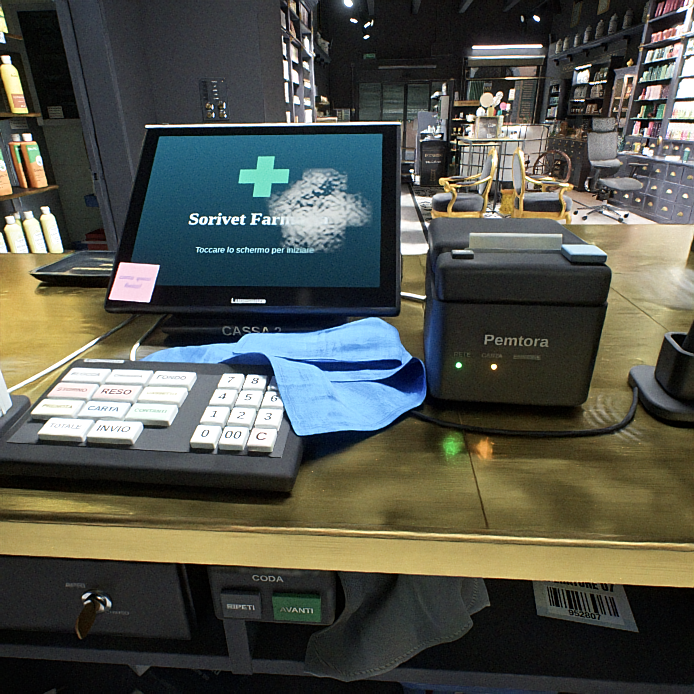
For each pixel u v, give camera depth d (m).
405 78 13.169
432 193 9.309
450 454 0.390
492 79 13.152
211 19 3.010
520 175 5.411
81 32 2.637
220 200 0.632
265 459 0.355
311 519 0.329
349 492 0.352
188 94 3.193
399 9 12.562
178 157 0.662
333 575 0.345
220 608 0.360
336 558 0.335
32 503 0.346
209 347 0.536
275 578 0.343
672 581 0.323
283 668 0.424
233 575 0.344
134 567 0.398
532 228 0.500
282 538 0.331
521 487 0.354
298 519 0.329
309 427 0.384
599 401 0.458
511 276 0.398
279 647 0.431
